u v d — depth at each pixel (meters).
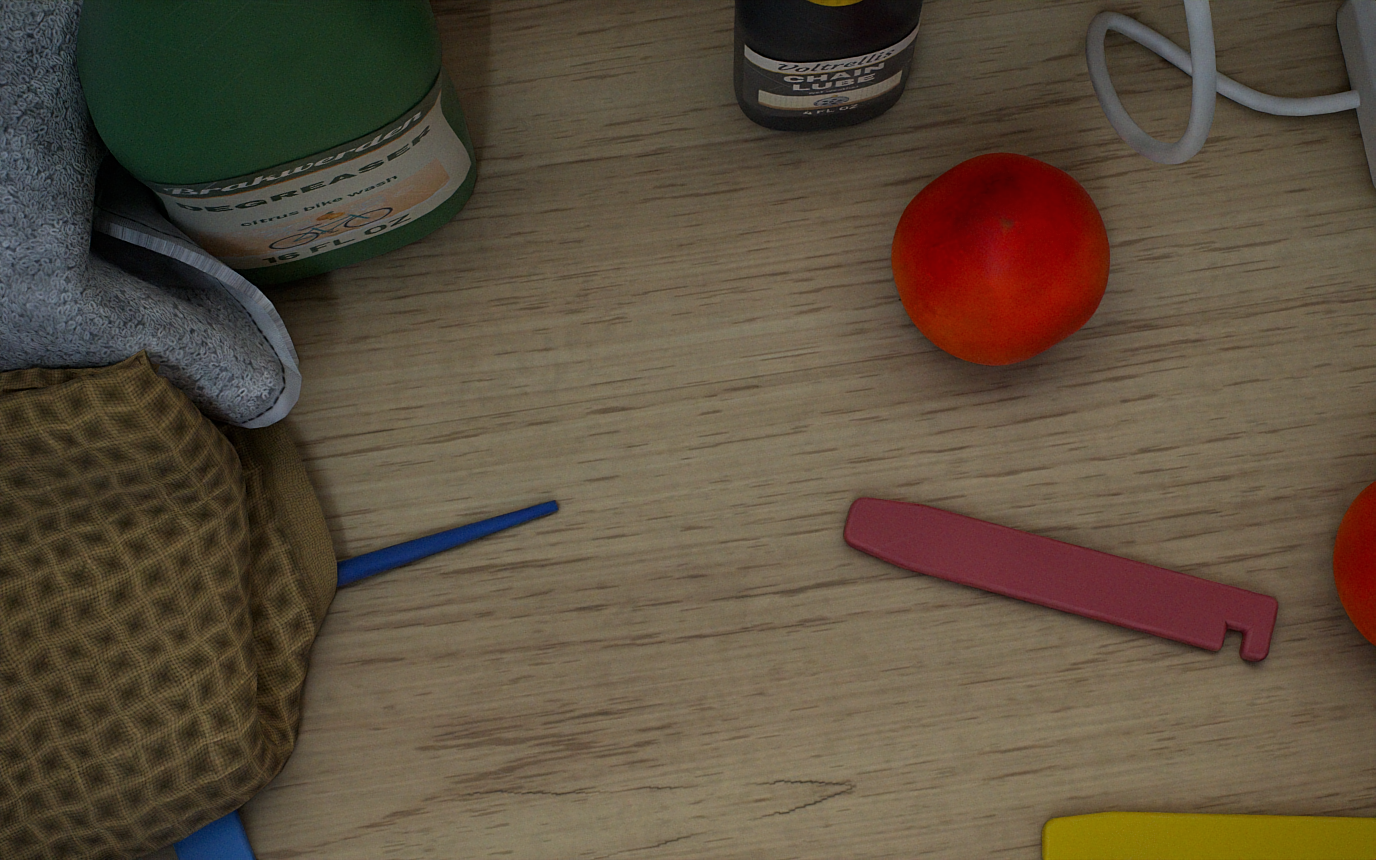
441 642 0.624
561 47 0.662
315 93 0.533
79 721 0.576
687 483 0.634
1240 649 0.621
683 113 0.657
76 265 0.556
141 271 0.605
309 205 0.595
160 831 0.591
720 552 0.629
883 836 0.612
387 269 0.647
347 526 0.631
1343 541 0.605
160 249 0.585
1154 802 0.614
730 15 0.664
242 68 0.513
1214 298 0.645
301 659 0.612
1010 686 0.621
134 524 0.582
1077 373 0.640
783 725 0.619
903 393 0.639
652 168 0.654
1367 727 0.618
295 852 0.612
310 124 0.544
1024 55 0.661
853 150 0.655
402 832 0.613
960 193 0.603
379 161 0.584
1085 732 0.618
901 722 0.619
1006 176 0.603
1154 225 0.650
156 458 0.566
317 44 0.517
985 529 0.625
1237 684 0.621
